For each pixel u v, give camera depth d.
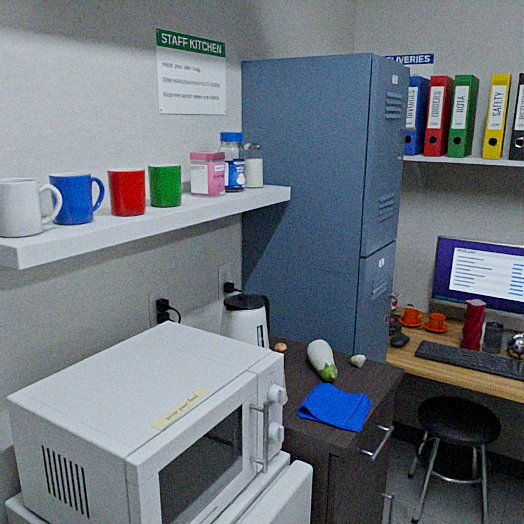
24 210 0.856
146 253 1.344
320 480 1.197
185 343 1.178
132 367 1.061
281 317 1.711
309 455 1.198
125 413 0.894
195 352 1.132
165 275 1.423
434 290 2.144
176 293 1.476
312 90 1.458
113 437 0.825
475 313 1.923
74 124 1.090
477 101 2.054
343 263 1.536
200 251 1.543
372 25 2.208
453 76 2.080
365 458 1.362
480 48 2.001
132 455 0.784
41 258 0.843
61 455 0.880
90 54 1.096
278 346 1.573
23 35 0.960
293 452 1.223
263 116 1.566
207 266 1.585
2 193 0.838
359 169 1.438
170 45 1.294
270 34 1.683
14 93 0.964
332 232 1.532
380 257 1.614
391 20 2.160
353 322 1.565
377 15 2.187
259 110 1.569
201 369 1.055
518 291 1.965
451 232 2.235
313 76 1.447
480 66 2.017
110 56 1.143
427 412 2.055
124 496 0.802
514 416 2.228
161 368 1.058
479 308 1.916
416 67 2.149
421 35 2.109
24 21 0.957
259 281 1.725
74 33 1.054
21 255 0.810
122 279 1.284
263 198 1.421
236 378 1.023
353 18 2.223
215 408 0.925
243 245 1.726
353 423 1.215
